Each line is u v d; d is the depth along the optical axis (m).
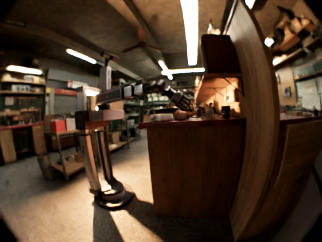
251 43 0.396
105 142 1.199
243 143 0.653
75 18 1.421
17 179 0.639
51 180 1.084
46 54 2.147
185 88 6.930
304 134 0.240
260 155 0.424
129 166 1.934
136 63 4.645
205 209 0.719
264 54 0.319
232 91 0.755
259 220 0.336
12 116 1.302
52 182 1.046
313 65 0.562
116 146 2.585
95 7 1.347
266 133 0.386
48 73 2.406
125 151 2.799
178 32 2.633
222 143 0.676
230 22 0.540
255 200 0.367
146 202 1.015
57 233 0.333
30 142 1.906
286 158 0.280
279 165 0.323
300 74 1.030
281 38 1.168
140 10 1.738
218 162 0.687
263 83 0.384
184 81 6.596
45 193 0.759
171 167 0.771
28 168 1.112
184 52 3.844
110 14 1.686
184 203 0.761
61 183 1.102
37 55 1.901
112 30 2.269
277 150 0.332
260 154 0.425
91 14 1.504
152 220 0.760
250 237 0.337
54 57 2.531
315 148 0.194
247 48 0.454
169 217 0.790
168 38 2.939
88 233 0.493
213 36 0.642
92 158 0.971
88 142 0.947
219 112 1.351
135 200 1.044
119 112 1.147
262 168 0.385
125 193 1.100
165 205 0.803
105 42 2.737
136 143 3.585
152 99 7.502
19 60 1.250
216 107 1.508
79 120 0.894
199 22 2.135
